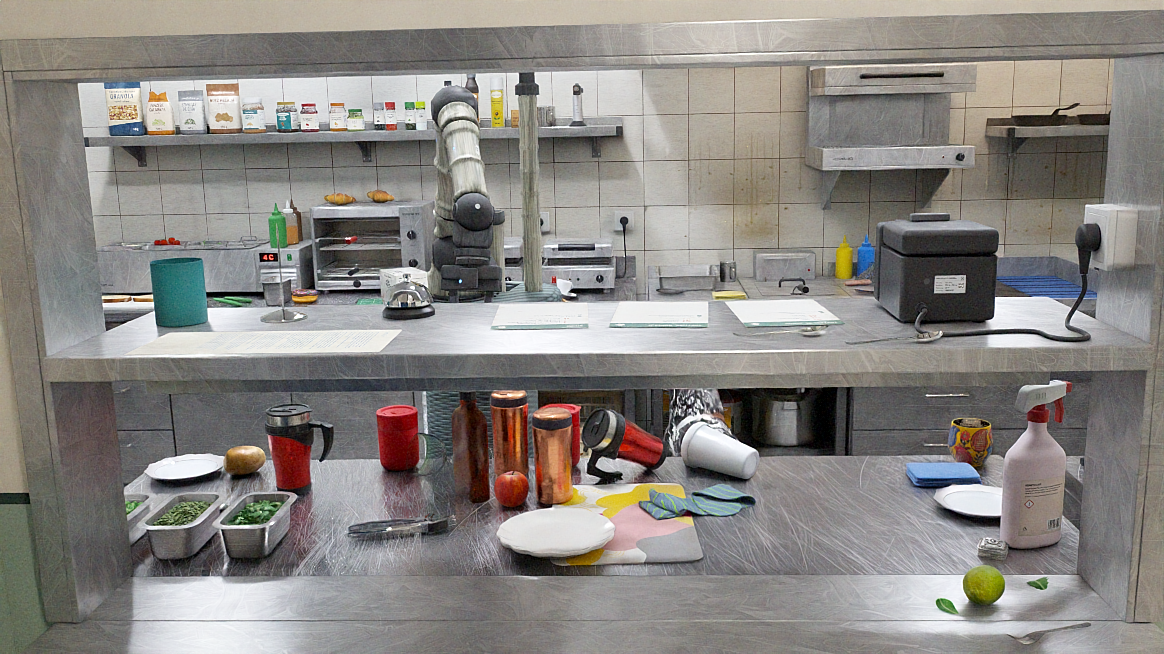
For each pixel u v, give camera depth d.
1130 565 1.510
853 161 4.305
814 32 1.384
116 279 4.608
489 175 4.840
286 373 1.488
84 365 1.498
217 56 1.423
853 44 1.385
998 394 4.238
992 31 1.375
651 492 1.991
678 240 4.862
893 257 1.629
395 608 1.623
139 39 1.423
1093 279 4.340
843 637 1.505
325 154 4.852
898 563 1.742
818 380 1.580
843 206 4.799
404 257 4.564
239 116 4.715
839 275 4.706
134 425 4.420
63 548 1.576
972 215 4.783
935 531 1.868
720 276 4.703
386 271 4.379
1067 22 1.369
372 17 1.416
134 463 4.453
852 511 1.968
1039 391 1.748
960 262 1.571
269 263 4.565
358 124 4.591
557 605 1.621
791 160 4.769
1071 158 4.715
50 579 1.586
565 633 1.534
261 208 4.915
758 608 1.597
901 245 1.580
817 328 1.539
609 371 1.468
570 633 1.534
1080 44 1.374
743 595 1.641
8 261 1.492
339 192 4.884
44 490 1.558
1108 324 1.569
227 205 4.918
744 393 4.991
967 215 4.784
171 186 4.912
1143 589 1.516
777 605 1.605
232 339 1.596
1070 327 1.525
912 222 1.668
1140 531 1.499
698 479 2.155
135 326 1.714
